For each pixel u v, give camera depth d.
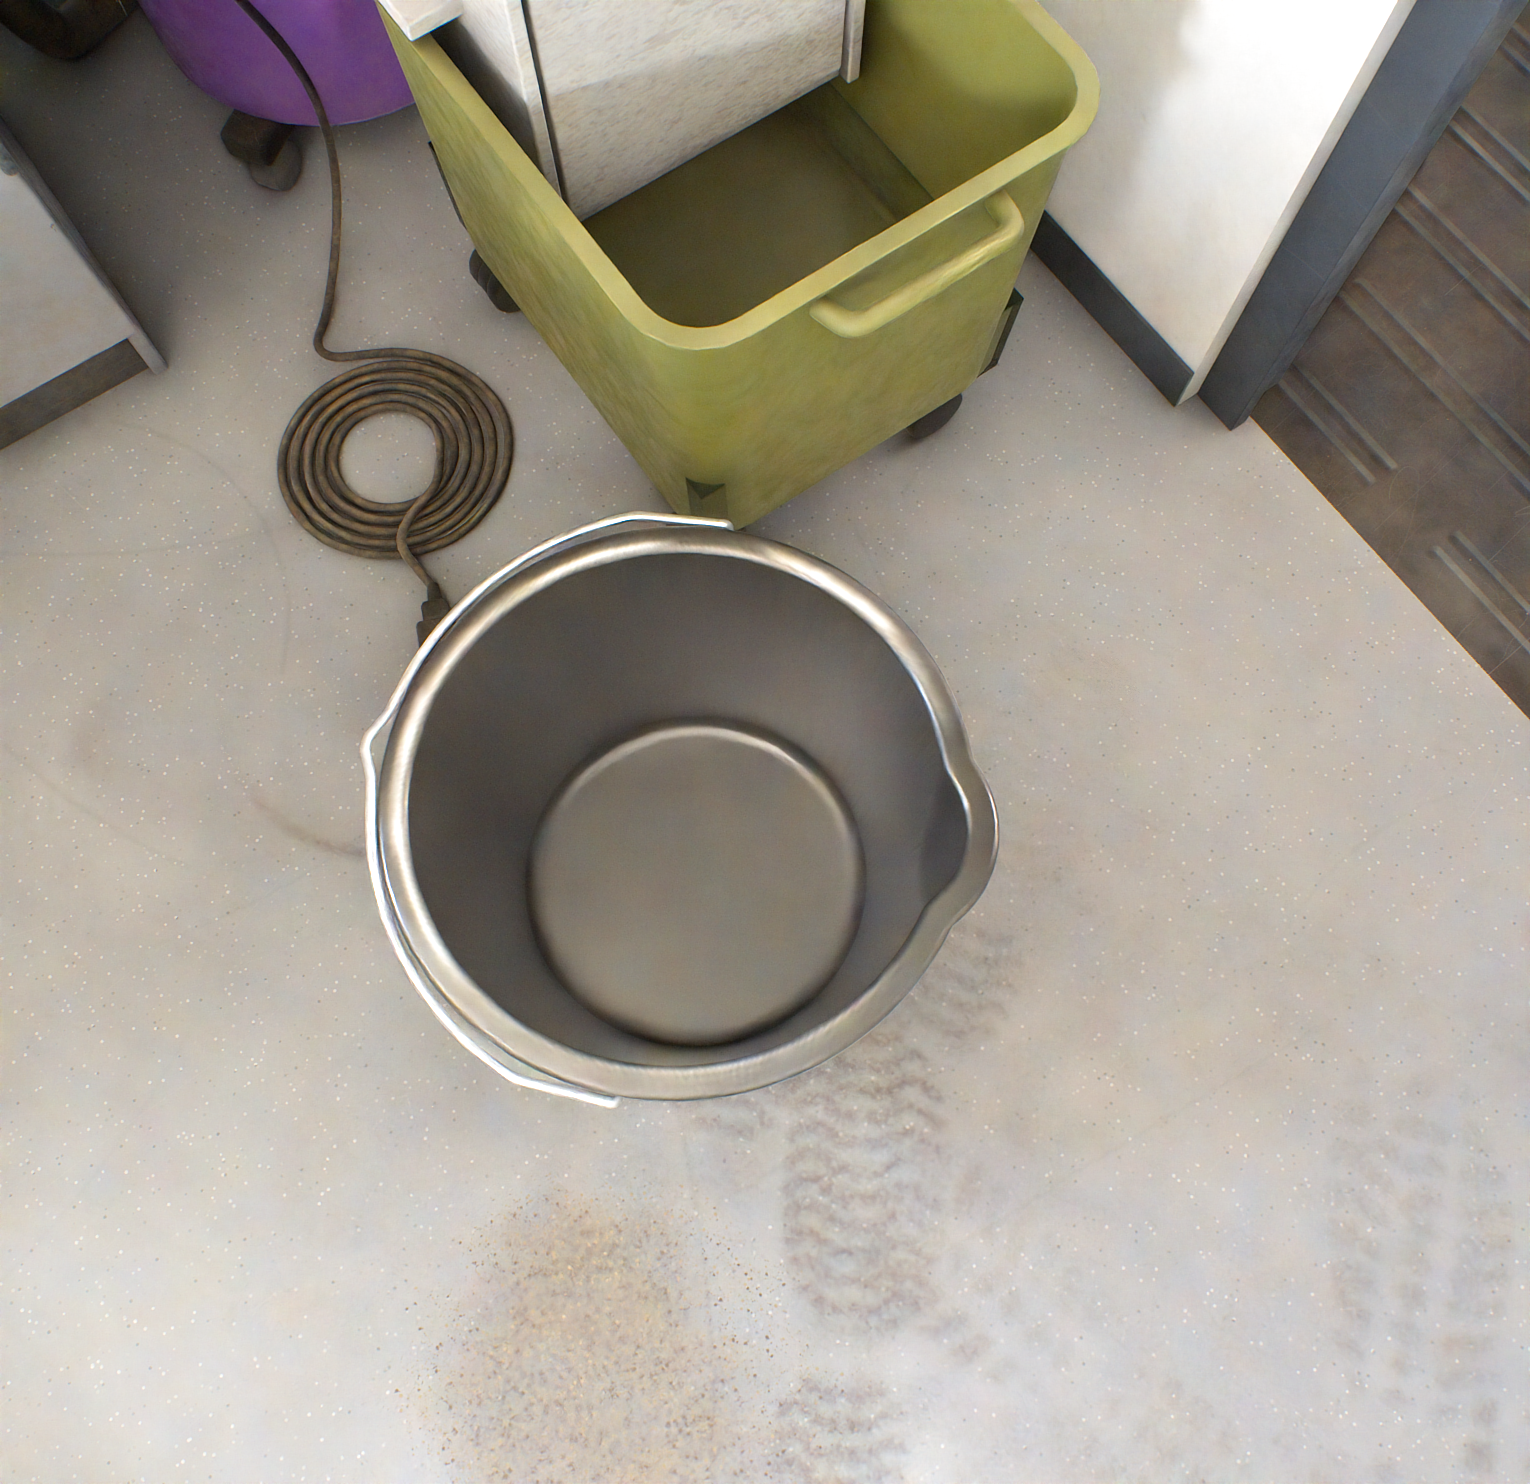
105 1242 0.887
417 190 1.125
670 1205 0.892
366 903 0.951
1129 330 1.053
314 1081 0.916
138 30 1.174
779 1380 0.860
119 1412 0.857
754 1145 0.902
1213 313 0.962
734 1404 0.857
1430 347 1.077
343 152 1.136
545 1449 0.850
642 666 0.896
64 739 0.987
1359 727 0.985
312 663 1.003
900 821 0.839
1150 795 0.971
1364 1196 0.891
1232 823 0.965
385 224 1.115
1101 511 1.036
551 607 0.791
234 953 0.941
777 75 0.861
